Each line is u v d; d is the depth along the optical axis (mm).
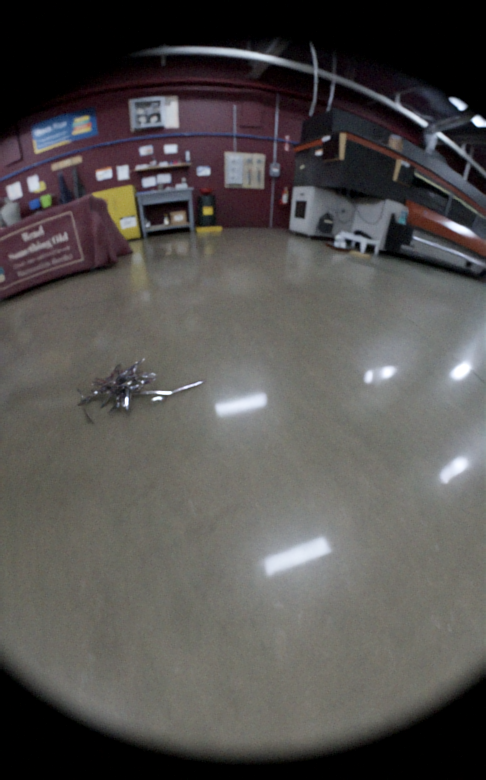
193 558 375
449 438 571
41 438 535
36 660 166
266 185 3690
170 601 313
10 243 1285
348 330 991
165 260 1949
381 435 584
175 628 279
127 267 1863
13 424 560
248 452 547
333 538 404
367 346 903
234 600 323
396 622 269
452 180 2304
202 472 506
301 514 442
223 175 3352
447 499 438
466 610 246
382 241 2790
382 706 153
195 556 378
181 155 2839
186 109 2145
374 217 2687
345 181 2098
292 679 217
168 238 3263
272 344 874
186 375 737
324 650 252
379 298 1370
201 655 248
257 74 1689
